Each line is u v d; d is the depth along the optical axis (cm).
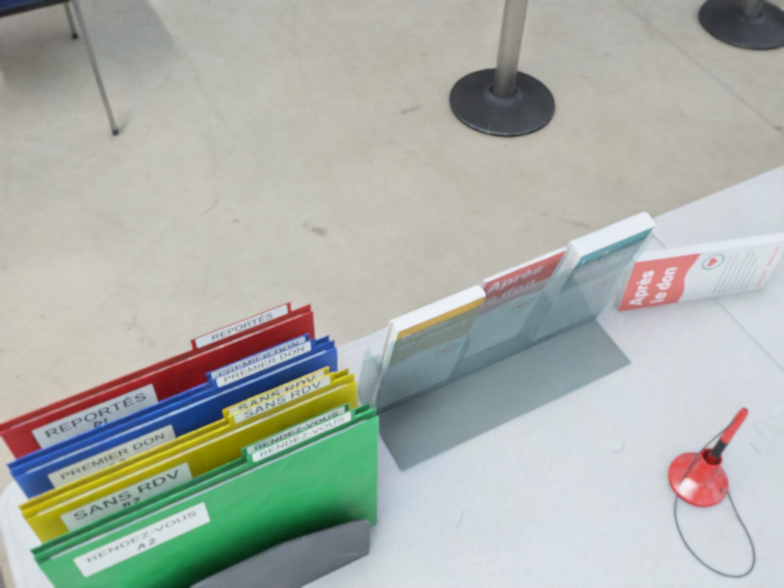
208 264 214.9
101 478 70.8
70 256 215.8
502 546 92.1
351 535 85.2
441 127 250.3
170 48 272.8
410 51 273.9
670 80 267.0
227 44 274.7
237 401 78.9
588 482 97.1
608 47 277.5
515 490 96.3
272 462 72.8
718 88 264.9
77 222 223.4
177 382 80.9
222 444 74.9
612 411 103.1
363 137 246.8
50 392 190.1
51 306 205.5
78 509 71.3
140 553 72.9
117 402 78.7
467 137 247.6
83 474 75.5
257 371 78.0
